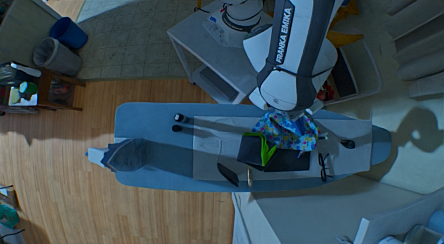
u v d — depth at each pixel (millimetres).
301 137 626
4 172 1434
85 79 1536
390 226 193
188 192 1457
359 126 634
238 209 1052
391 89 725
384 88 778
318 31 154
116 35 1577
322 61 248
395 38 609
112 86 1531
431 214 191
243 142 607
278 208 609
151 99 1522
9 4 545
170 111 640
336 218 464
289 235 407
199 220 1435
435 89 392
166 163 624
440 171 387
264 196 751
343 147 628
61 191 1438
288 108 267
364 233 194
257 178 619
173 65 1548
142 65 1548
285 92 243
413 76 516
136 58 1554
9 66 762
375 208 467
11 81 810
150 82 1534
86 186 1449
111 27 1586
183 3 1609
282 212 570
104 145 1486
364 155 625
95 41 1573
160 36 1573
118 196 1446
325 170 620
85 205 1431
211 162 623
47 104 1055
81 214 1420
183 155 627
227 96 1202
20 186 1426
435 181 400
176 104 642
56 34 1305
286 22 167
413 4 395
